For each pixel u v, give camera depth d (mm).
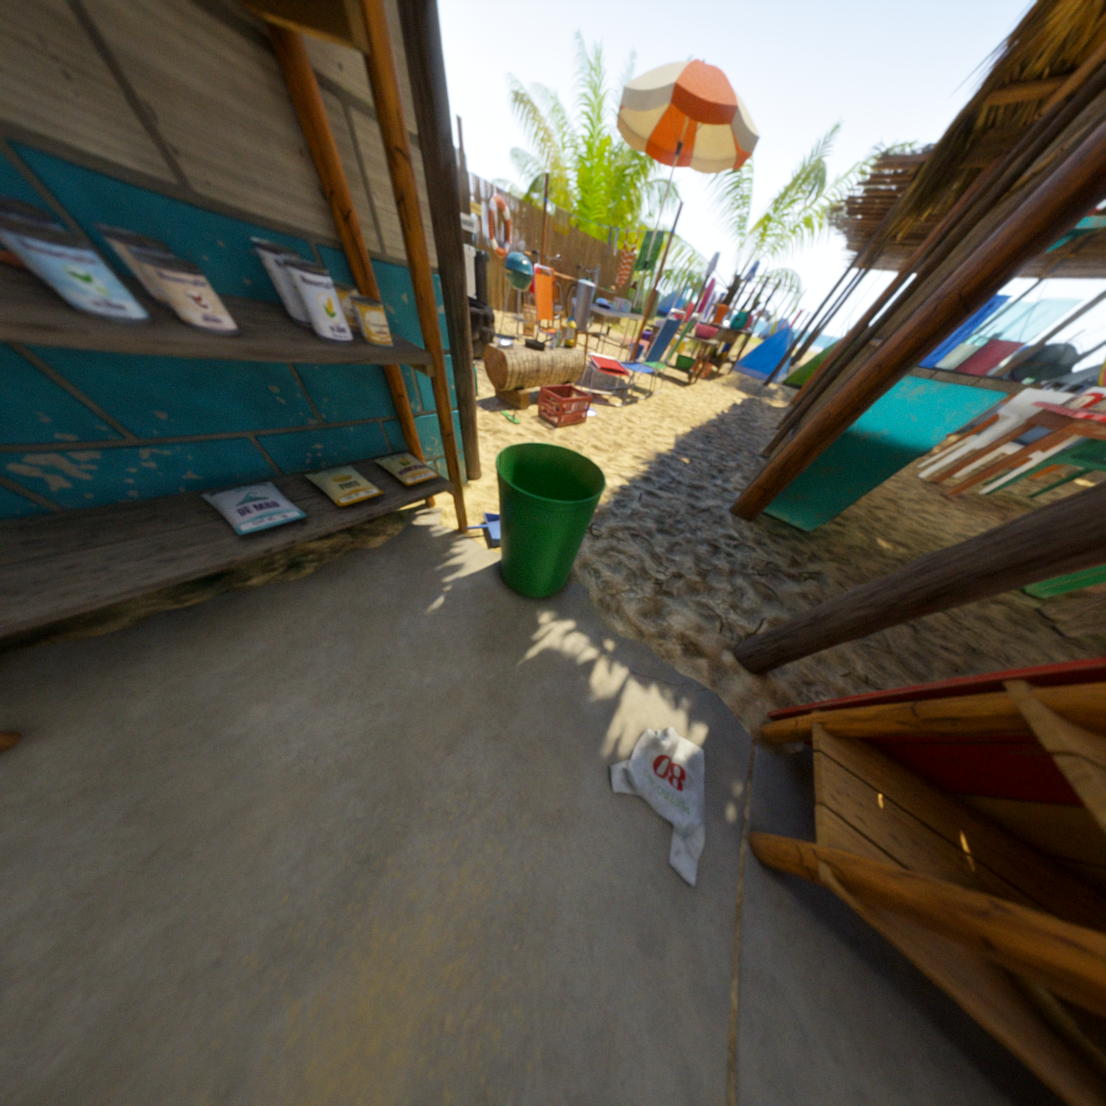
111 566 634
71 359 626
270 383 814
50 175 549
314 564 1055
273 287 739
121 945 526
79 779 633
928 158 4153
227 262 681
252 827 615
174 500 776
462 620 1016
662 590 1344
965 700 578
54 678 732
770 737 924
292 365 830
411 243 635
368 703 788
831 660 1248
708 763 858
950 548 668
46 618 565
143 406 702
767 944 651
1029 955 404
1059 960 388
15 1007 495
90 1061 476
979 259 1116
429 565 1159
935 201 4117
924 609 696
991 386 1363
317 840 615
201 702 735
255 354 547
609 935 606
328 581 1020
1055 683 526
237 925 545
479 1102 488
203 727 705
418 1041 505
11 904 543
